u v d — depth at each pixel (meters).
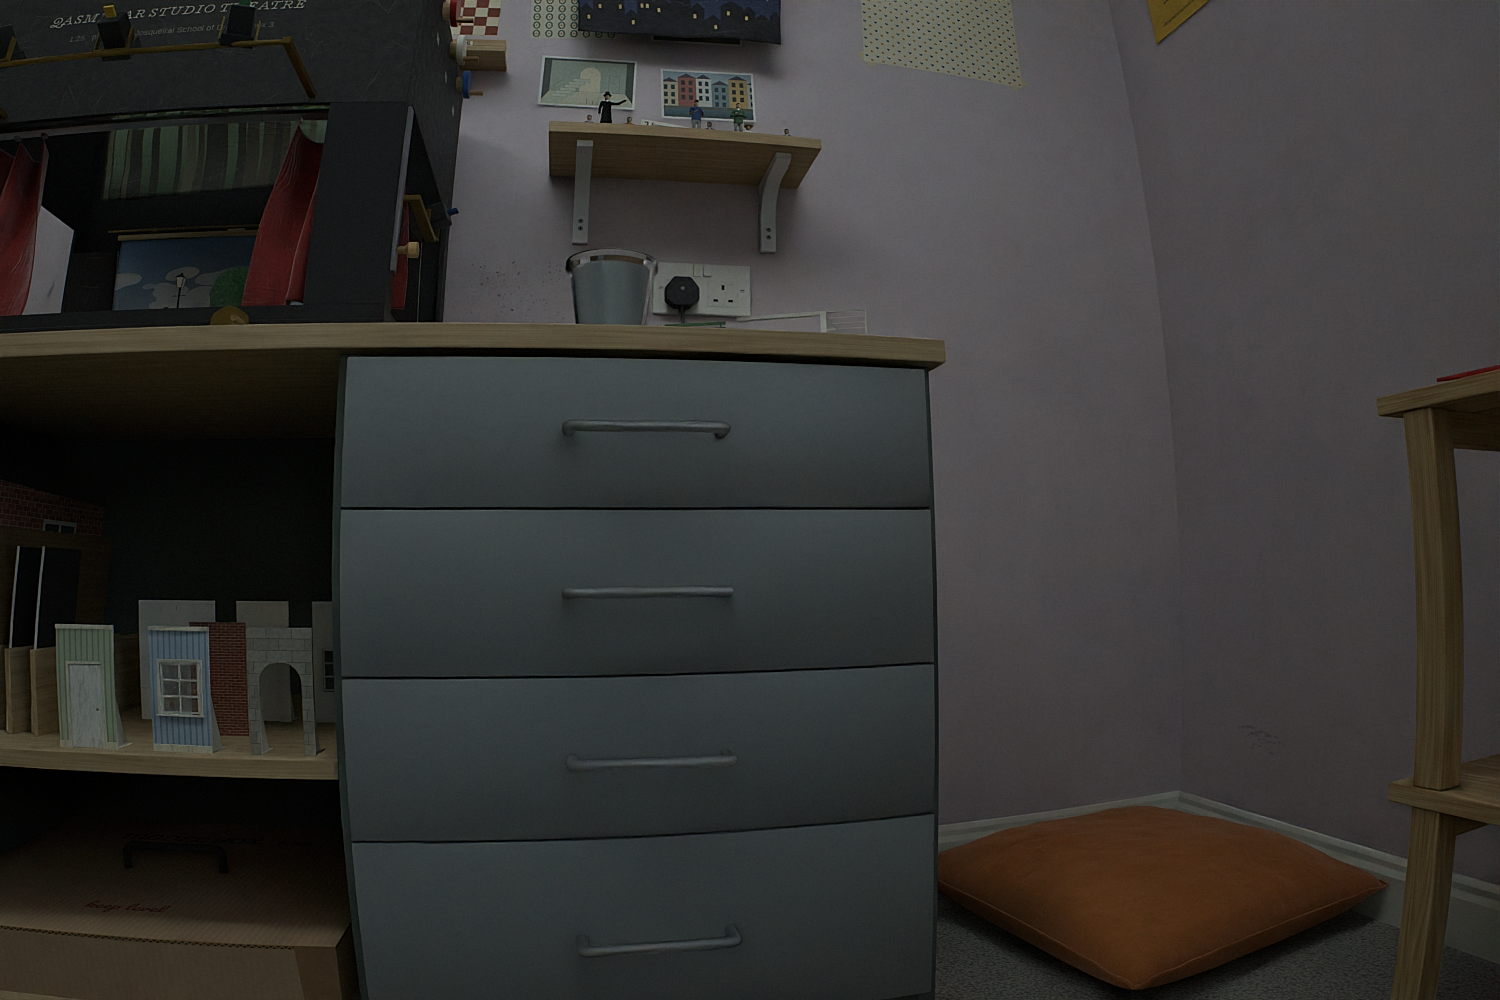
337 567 0.693
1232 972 0.862
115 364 0.680
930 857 0.764
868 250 1.348
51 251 1.076
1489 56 0.764
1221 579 1.317
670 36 1.310
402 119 0.793
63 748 0.644
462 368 0.713
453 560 0.699
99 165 1.052
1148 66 1.420
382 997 0.651
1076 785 1.349
